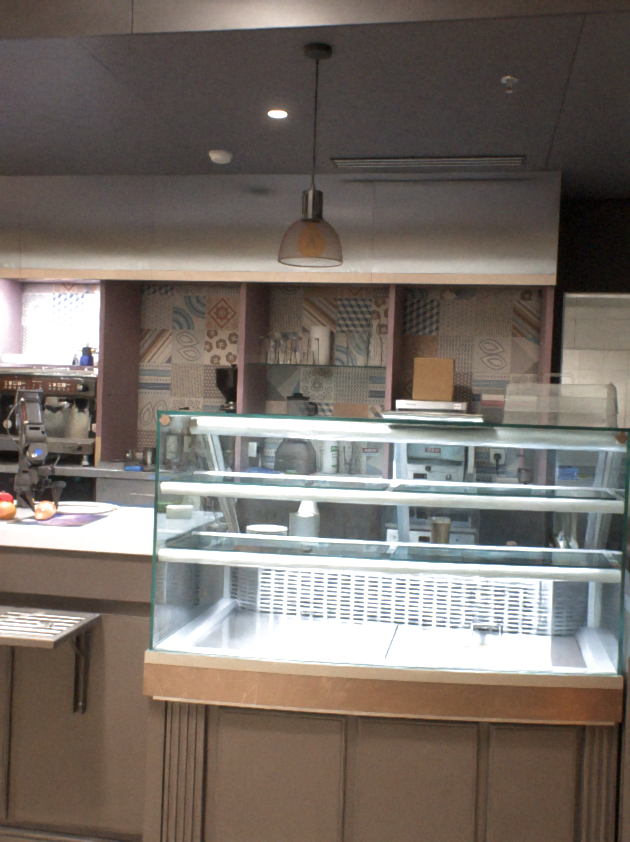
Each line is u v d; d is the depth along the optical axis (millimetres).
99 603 2756
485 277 4416
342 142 3982
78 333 5124
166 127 3862
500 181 4381
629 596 2482
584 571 2456
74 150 4288
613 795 2485
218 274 4660
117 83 3347
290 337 5187
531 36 2794
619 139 3807
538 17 2632
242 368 4716
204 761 2541
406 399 5074
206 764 2550
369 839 2493
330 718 2495
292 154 4204
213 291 5264
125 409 5180
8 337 5347
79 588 2730
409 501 2443
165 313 5320
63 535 2713
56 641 2424
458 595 2985
